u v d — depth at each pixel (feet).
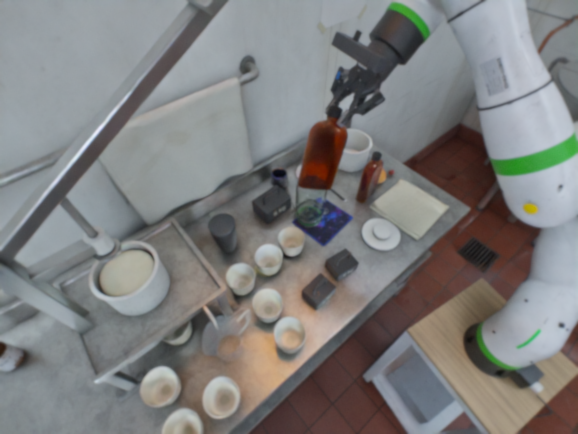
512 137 1.703
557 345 2.347
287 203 3.743
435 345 3.080
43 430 2.500
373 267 3.364
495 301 3.349
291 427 4.722
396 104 5.544
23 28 1.862
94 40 2.122
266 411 4.293
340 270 3.182
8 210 2.439
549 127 1.620
